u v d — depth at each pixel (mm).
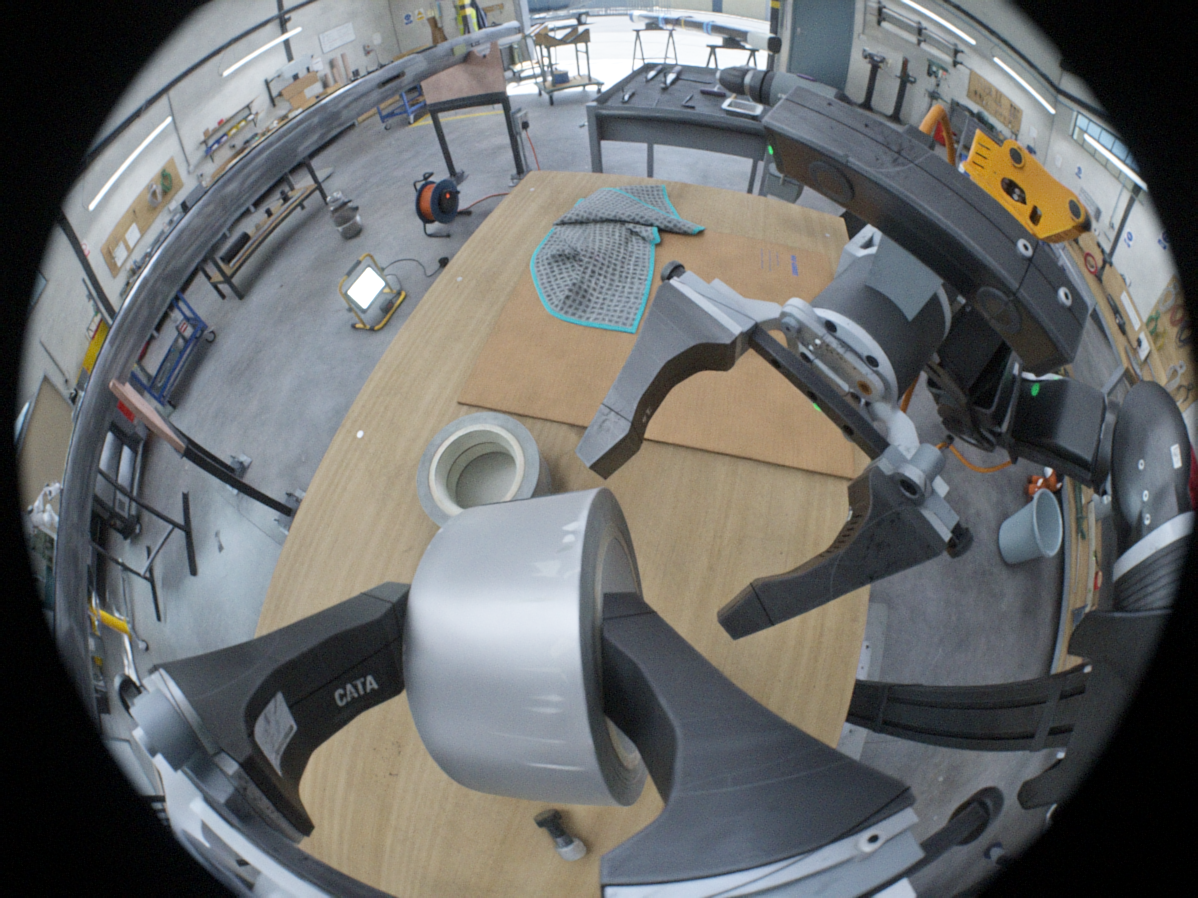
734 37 2293
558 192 614
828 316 127
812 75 3765
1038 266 54
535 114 3130
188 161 1840
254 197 874
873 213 97
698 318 154
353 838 181
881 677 929
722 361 162
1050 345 57
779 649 282
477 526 113
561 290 477
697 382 404
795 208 570
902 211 83
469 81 1696
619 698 76
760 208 568
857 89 3614
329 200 1954
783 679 270
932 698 243
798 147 97
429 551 106
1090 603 560
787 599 114
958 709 197
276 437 1494
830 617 290
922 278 102
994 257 63
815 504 339
